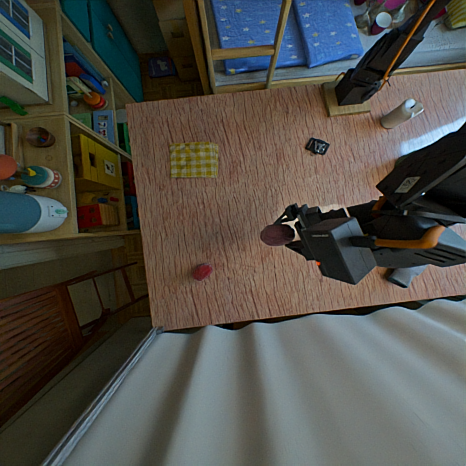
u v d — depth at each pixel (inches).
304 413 9.79
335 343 14.33
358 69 16.29
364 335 15.42
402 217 5.60
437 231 4.32
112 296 47.40
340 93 19.54
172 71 52.09
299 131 20.56
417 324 15.80
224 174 20.10
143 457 8.63
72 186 23.87
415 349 13.63
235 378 12.76
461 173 4.67
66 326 28.34
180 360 14.94
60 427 20.86
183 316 18.80
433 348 13.25
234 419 10.05
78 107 36.91
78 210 30.26
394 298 19.03
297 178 20.09
